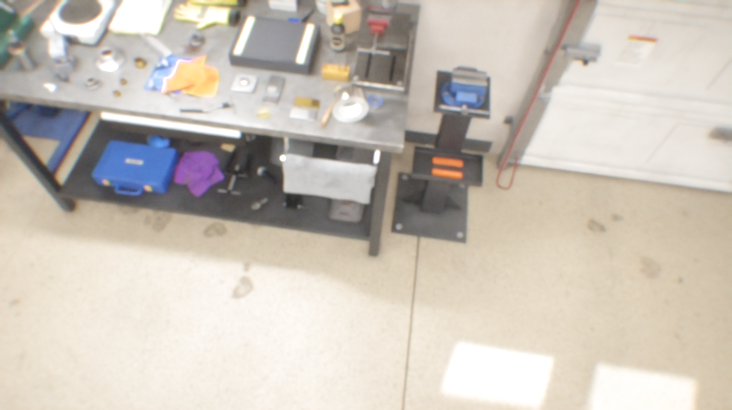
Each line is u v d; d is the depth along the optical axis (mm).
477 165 2213
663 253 2589
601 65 2263
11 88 1817
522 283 2469
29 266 2419
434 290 2431
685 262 2566
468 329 2333
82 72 1874
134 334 2262
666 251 2596
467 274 2484
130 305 2334
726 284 2508
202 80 1832
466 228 2611
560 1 2073
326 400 2142
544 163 2820
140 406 2102
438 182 2426
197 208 2418
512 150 2690
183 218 2593
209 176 2516
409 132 2851
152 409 2098
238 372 2191
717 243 2634
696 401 2199
